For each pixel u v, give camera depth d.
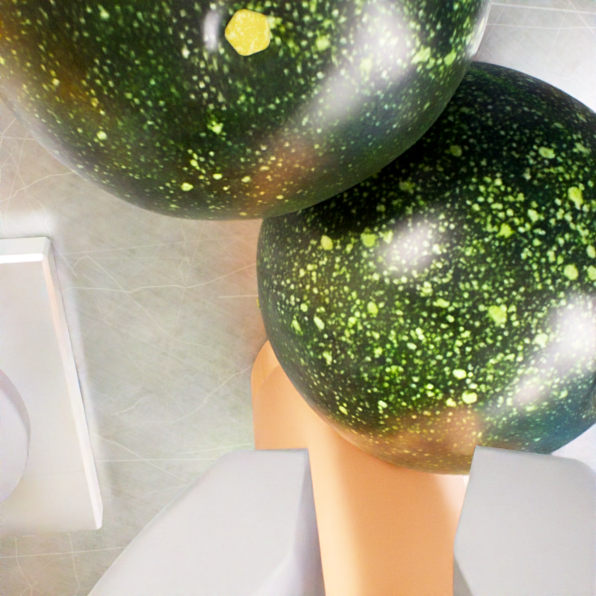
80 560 0.393
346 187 0.178
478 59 0.271
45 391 0.311
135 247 0.295
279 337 0.225
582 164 0.192
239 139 0.152
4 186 0.275
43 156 0.270
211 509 0.108
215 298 0.313
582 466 0.112
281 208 0.175
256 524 0.104
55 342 0.298
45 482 0.339
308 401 0.233
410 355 0.193
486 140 0.191
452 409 0.198
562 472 0.111
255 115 0.149
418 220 0.188
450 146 0.192
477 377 0.192
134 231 0.291
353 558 0.230
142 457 0.358
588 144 0.196
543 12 0.264
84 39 0.142
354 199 0.198
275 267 0.217
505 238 0.184
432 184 0.189
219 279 0.308
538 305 0.186
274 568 0.096
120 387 0.333
